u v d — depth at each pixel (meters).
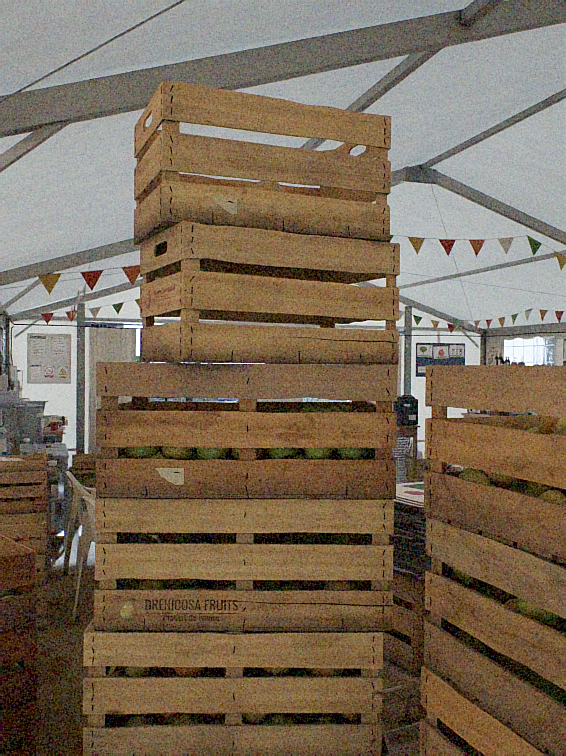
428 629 1.306
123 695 1.466
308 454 1.491
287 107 1.498
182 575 1.473
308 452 1.488
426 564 2.028
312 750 1.481
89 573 5.639
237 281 1.442
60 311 10.893
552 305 10.345
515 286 10.014
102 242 6.171
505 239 7.314
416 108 4.306
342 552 1.479
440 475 1.263
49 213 4.156
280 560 1.477
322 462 1.470
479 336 13.005
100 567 1.470
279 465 1.467
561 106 5.421
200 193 1.433
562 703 1.076
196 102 1.426
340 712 1.482
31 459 4.985
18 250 5.203
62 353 10.892
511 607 1.997
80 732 3.209
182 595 1.474
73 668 3.881
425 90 3.908
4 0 1.676
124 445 1.456
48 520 5.561
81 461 10.582
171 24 2.096
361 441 1.472
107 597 1.471
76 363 10.972
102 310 11.078
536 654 1.038
